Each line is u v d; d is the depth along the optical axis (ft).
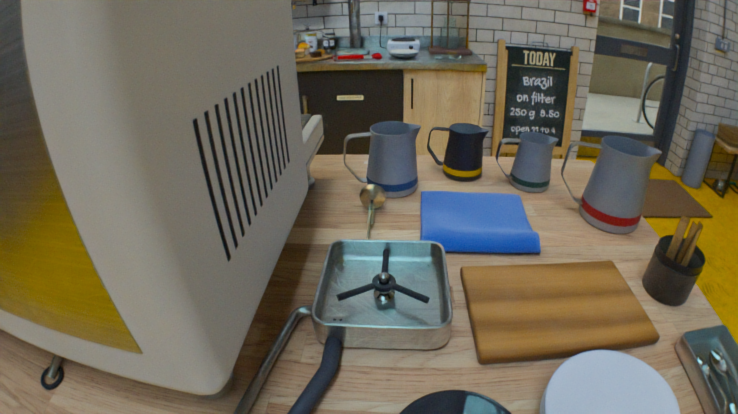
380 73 6.485
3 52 0.391
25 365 1.046
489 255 1.726
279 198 1.297
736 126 7.781
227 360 0.859
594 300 1.365
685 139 8.591
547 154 2.134
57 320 0.729
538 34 7.723
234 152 0.919
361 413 1.064
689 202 7.768
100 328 0.709
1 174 0.514
